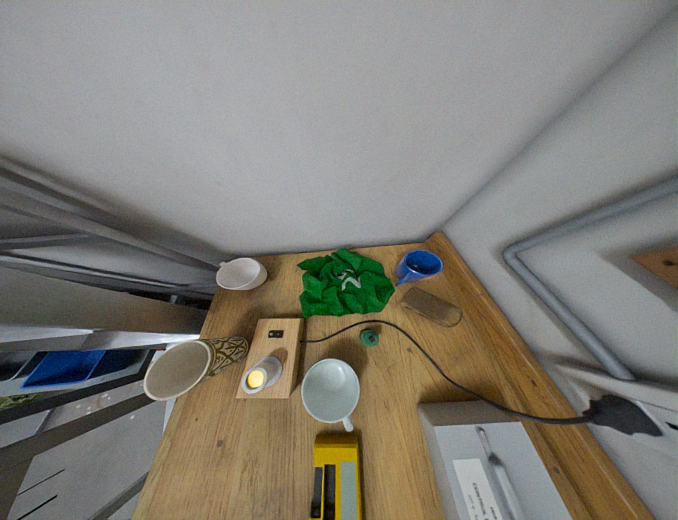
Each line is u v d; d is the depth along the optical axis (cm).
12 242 26.1
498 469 17.8
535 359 24.0
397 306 35.7
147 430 81.4
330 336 31.9
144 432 81.0
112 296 24.7
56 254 37.1
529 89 15.9
